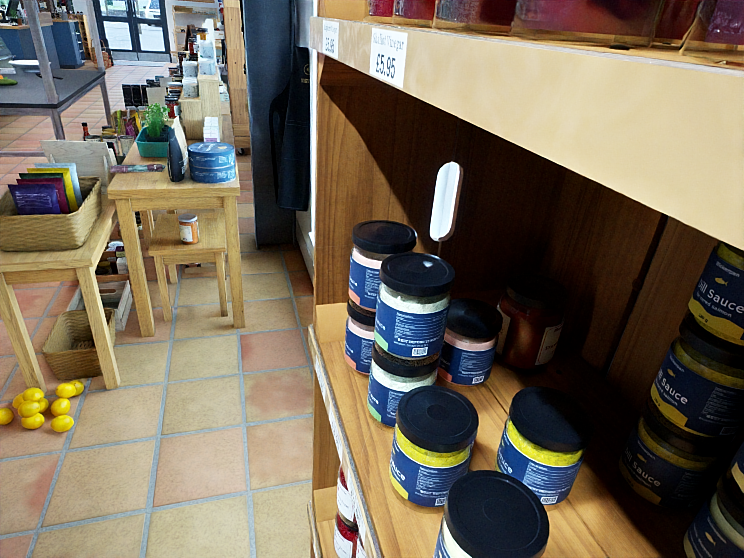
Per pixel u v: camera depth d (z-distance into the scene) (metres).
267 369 2.142
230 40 4.574
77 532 1.437
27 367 1.825
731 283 0.323
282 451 1.750
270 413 1.909
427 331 0.412
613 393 0.547
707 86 0.087
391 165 0.541
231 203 2.080
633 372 0.528
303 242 3.065
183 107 2.594
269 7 2.603
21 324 1.757
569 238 0.612
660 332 0.490
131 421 1.826
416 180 0.558
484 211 0.603
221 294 2.411
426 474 0.373
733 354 0.334
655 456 0.395
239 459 1.706
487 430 0.484
